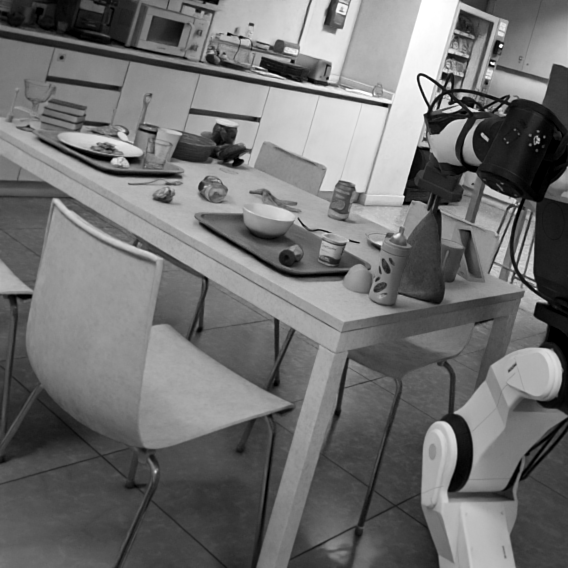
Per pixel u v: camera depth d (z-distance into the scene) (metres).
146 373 1.853
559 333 1.514
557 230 1.416
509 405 1.471
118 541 1.911
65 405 1.600
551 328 1.504
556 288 1.418
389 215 6.487
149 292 1.502
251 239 2.015
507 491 1.660
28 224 3.892
